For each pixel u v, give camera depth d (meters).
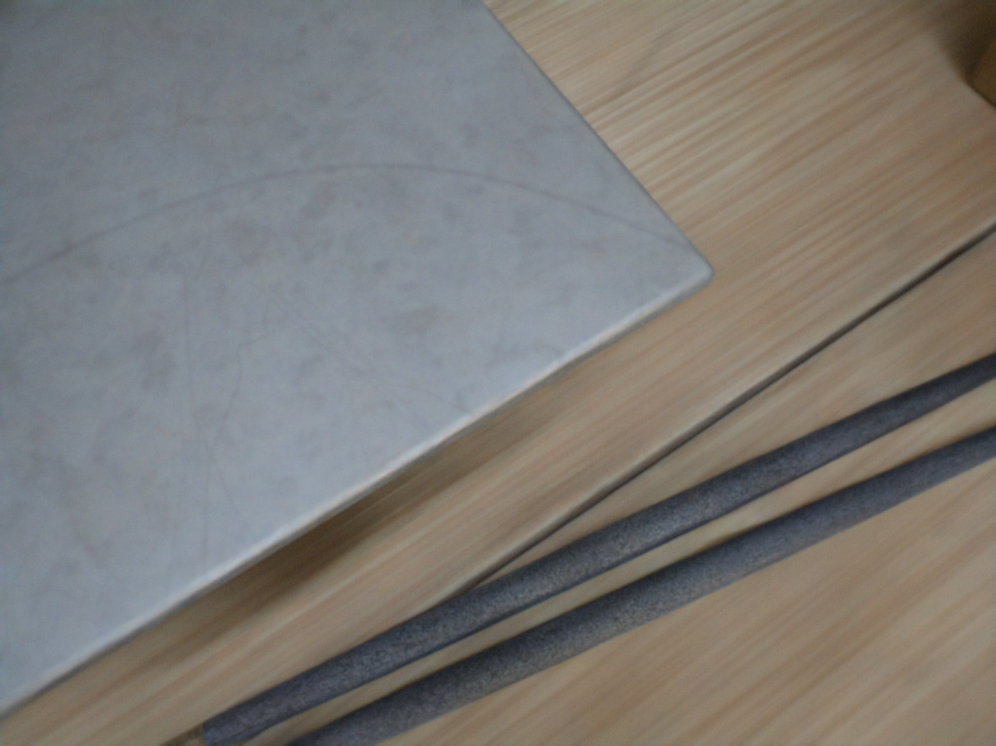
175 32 0.091
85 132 0.086
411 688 0.164
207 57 0.089
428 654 0.168
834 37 0.233
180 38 0.090
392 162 0.083
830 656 0.170
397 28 0.090
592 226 0.079
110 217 0.082
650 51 0.233
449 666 0.171
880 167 0.215
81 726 0.170
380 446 0.071
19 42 0.091
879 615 0.172
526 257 0.078
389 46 0.089
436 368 0.074
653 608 0.167
